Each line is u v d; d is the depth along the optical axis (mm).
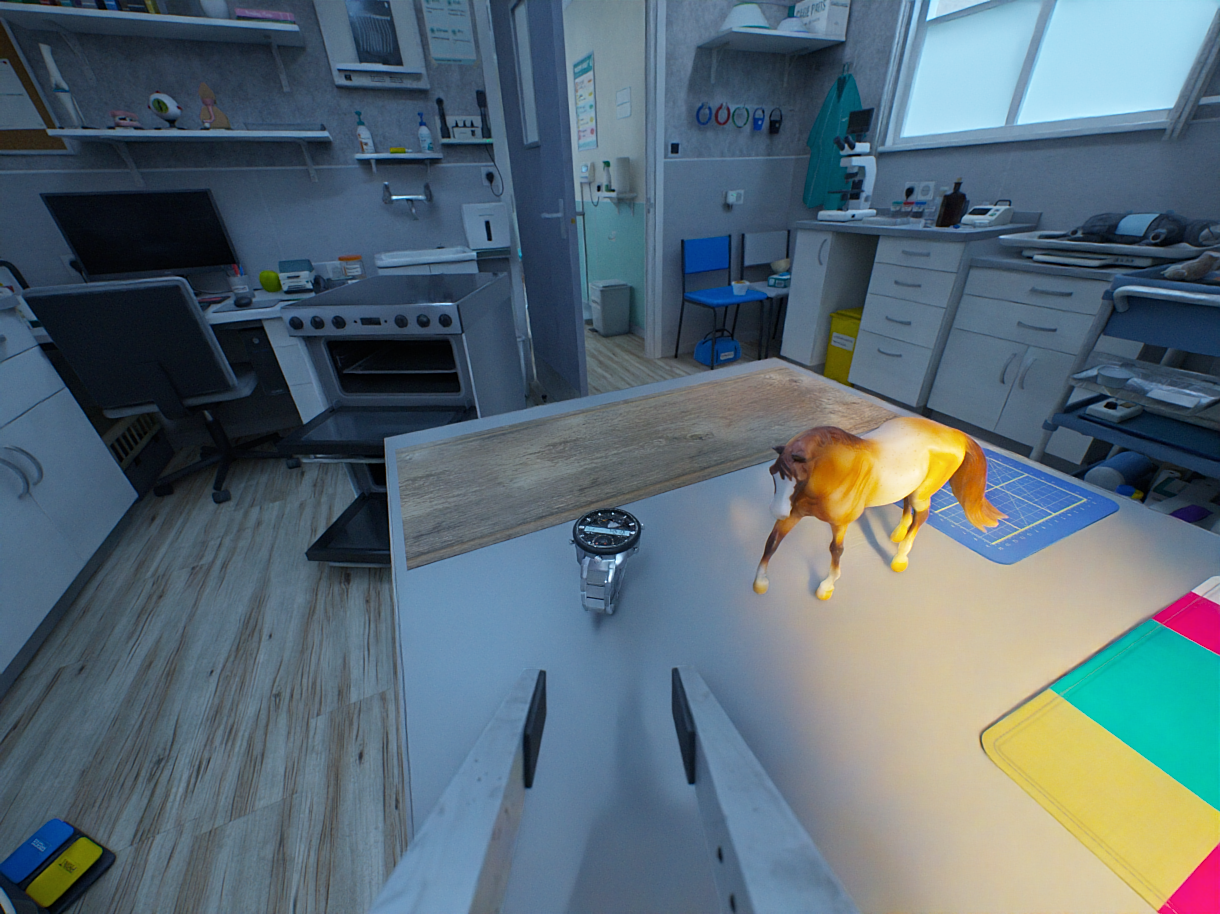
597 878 219
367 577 1594
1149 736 264
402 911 77
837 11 2611
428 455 572
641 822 238
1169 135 1706
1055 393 1873
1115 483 1535
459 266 2281
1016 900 208
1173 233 1650
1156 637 318
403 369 1617
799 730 274
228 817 993
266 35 1872
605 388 2992
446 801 100
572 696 297
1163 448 1173
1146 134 1781
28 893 871
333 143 2213
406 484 517
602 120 3728
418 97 2268
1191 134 1687
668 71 2672
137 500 2029
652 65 2627
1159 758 254
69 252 2013
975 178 2305
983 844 226
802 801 243
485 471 535
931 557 393
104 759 1106
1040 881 213
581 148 4186
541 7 1709
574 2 3696
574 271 2064
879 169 2721
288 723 1164
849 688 295
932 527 426
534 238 2447
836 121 2847
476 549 421
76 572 1505
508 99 2300
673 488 492
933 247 2108
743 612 350
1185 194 1730
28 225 1934
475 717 287
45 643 1404
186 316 1690
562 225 2018
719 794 101
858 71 2706
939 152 2421
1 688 1259
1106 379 1132
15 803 1033
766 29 2489
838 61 2799
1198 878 212
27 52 1755
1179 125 1679
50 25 1667
